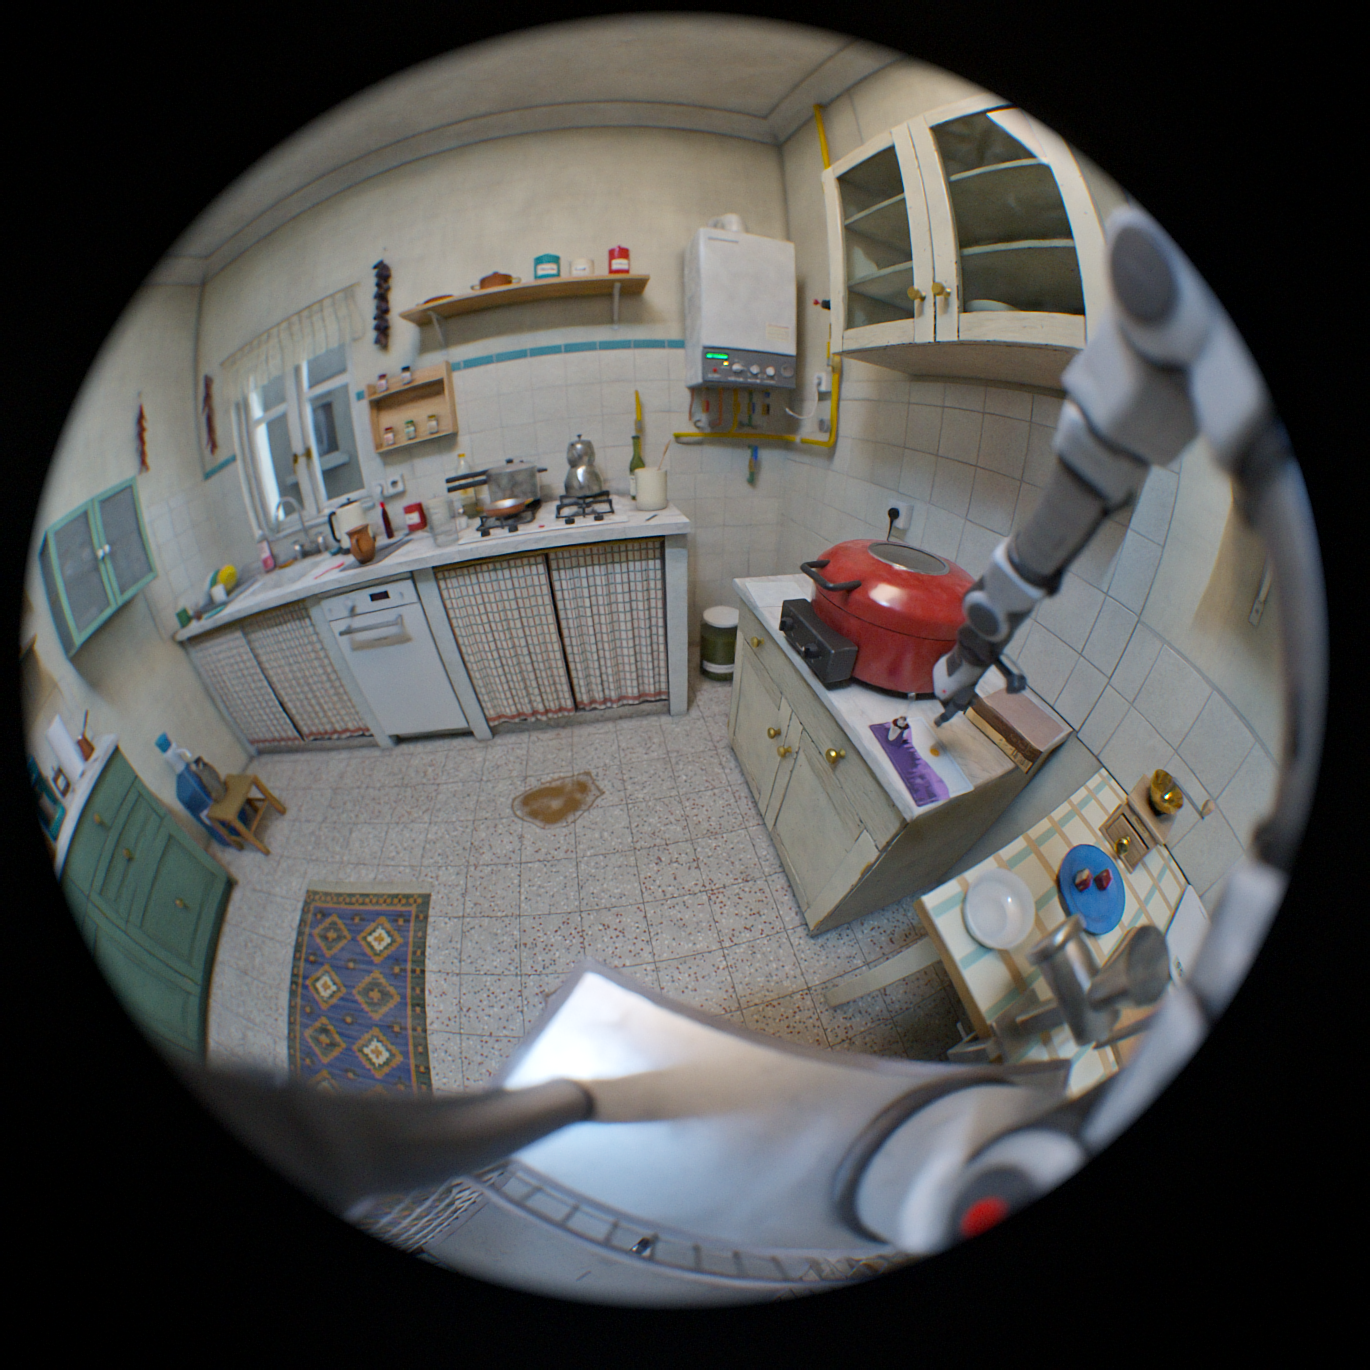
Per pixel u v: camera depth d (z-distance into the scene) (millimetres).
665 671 1658
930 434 863
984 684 725
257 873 864
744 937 961
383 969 751
